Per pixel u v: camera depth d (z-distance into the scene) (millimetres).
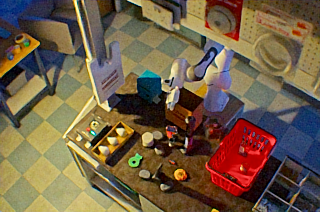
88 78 3941
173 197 2181
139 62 4053
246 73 3904
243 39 1283
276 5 1073
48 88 3718
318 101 3485
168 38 4275
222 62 2440
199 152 2364
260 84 3805
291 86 3656
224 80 2475
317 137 3373
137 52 4151
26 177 3227
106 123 2453
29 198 3095
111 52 2237
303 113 3556
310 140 3358
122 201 2948
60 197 3103
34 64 4121
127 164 2330
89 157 2414
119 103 2629
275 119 3526
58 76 3982
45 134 3516
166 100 2232
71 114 3655
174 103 2085
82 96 3791
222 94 2765
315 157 3240
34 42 3206
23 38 3216
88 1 1854
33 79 3732
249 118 3546
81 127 2440
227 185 2208
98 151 2390
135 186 2234
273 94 3717
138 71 3971
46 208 3037
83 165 2847
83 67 4046
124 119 2543
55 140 3471
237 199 2151
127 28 4416
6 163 3320
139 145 2413
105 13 4580
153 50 4160
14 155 3375
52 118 3633
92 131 2416
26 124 3598
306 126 3458
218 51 2176
